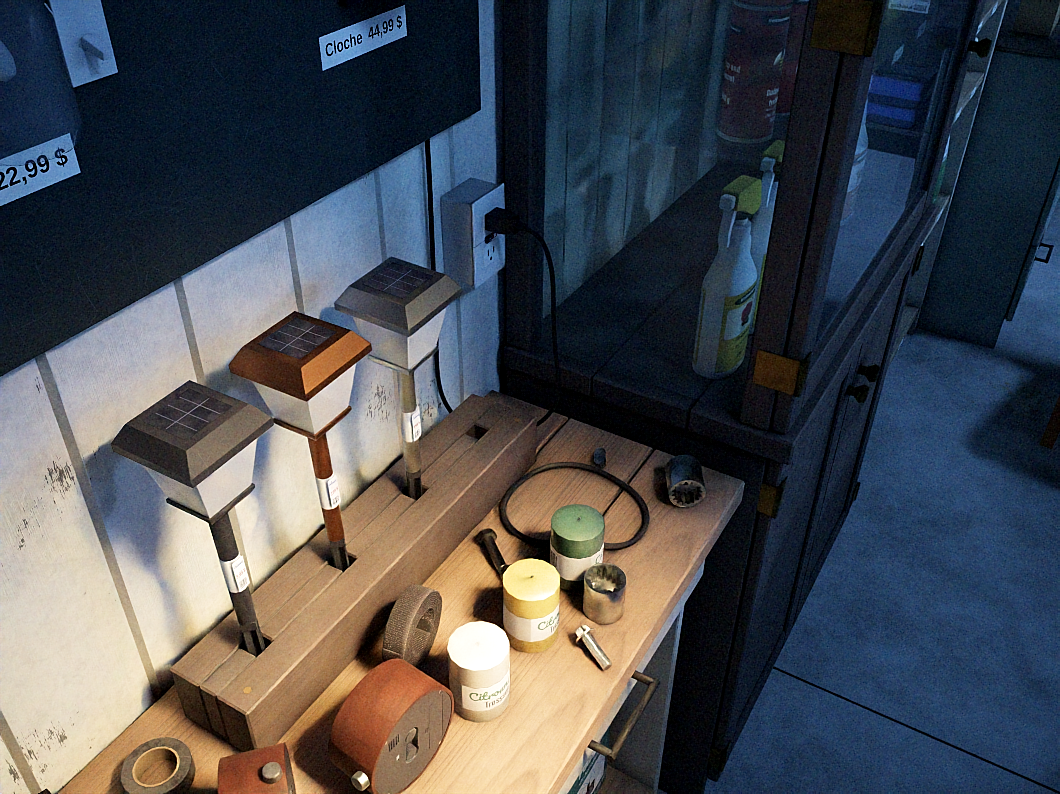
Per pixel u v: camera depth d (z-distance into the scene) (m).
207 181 0.833
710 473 1.282
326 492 0.978
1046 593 2.184
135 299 0.806
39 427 0.785
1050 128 2.590
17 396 0.759
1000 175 2.713
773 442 1.249
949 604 2.156
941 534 2.332
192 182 0.819
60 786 0.932
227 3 0.793
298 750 0.949
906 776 1.819
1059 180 2.646
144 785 0.897
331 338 0.878
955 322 2.996
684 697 1.620
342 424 1.151
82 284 0.757
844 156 1.028
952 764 1.839
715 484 1.265
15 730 0.862
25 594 0.825
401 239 1.138
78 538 0.856
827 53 0.978
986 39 1.564
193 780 0.921
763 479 1.306
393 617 0.980
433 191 1.164
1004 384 2.828
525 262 1.318
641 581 1.129
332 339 0.877
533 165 1.240
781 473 1.289
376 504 1.120
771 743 1.873
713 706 1.593
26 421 0.773
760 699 1.953
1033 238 2.757
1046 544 2.308
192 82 0.788
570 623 1.078
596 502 1.236
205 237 0.851
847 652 2.048
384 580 1.039
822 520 1.849
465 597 1.107
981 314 2.941
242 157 0.859
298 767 0.934
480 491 1.177
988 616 2.130
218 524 0.851
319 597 1.007
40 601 0.841
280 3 0.842
